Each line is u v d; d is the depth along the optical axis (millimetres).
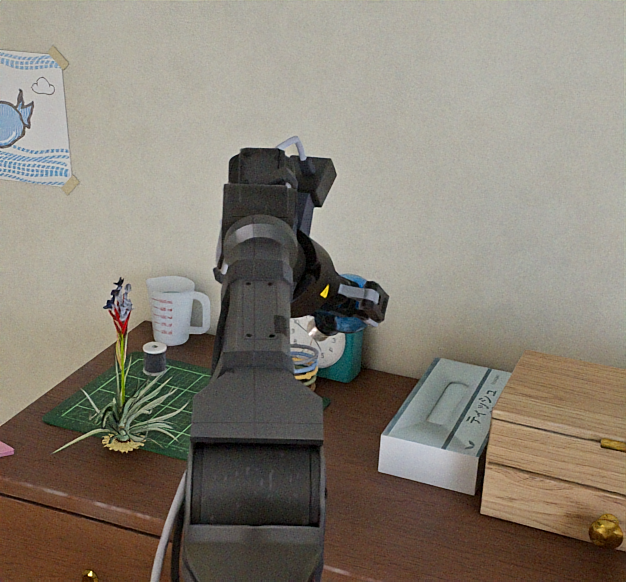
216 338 805
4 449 1349
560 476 1227
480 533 1244
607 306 1444
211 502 669
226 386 721
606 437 1191
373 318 1086
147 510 1256
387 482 1328
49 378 1830
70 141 1658
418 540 1227
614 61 1339
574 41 1348
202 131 1572
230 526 672
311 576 705
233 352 743
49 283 1764
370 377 1571
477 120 1422
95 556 1299
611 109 1359
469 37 1391
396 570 1177
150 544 1262
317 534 675
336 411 1478
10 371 1856
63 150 1666
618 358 1463
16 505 1317
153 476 1318
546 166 1410
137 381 1524
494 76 1396
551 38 1356
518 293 1482
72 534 1301
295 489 672
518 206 1441
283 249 850
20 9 1612
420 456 1319
